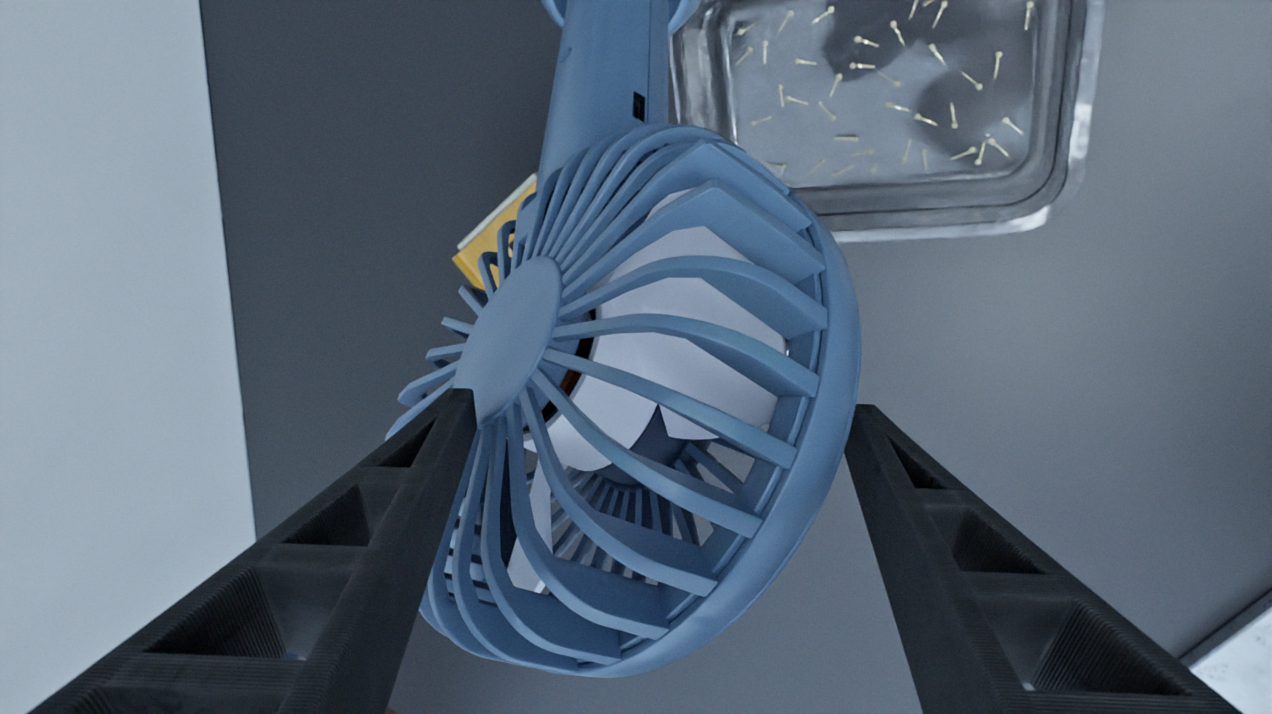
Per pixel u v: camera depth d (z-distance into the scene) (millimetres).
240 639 75
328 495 85
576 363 99
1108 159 383
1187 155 370
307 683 61
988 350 459
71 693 60
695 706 767
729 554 94
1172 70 355
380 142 554
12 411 551
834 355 98
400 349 662
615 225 107
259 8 535
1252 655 480
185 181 609
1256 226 374
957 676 70
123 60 517
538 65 476
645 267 95
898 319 471
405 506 84
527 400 106
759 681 707
